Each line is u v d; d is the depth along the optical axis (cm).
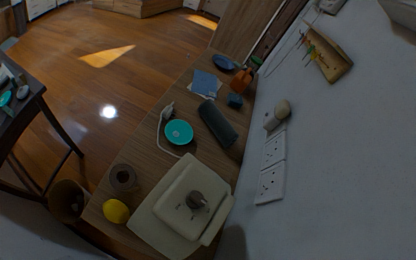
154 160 41.3
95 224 27.7
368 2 12.1
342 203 13.2
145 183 37.4
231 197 20.6
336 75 21.6
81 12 194.2
